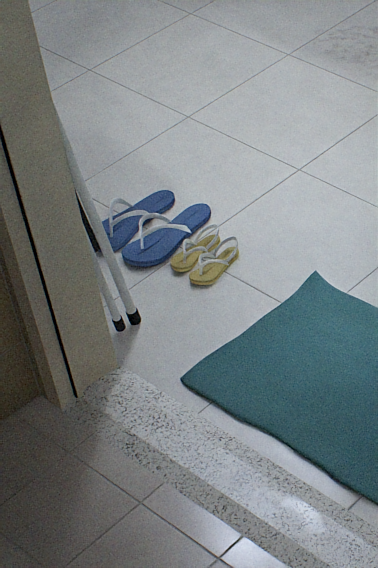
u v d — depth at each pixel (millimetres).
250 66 3477
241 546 2248
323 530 2256
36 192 2208
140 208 2979
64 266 2344
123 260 2860
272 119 3275
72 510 2321
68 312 2407
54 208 2260
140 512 2312
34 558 2243
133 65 3499
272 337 2641
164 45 3576
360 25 3629
